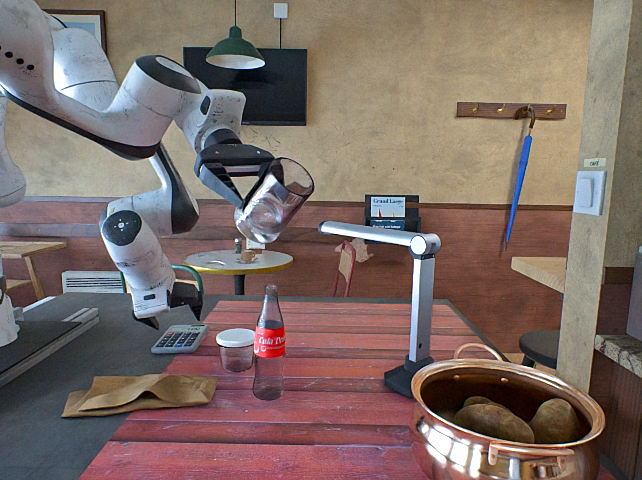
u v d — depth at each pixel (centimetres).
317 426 75.0
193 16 267.7
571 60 272.6
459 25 269.3
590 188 88.7
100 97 83.2
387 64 272.4
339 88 274.3
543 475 50.8
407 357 89.7
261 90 266.9
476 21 269.0
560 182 283.5
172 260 289.4
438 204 284.4
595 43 90.5
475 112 274.8
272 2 266.8
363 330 121.7
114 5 266.6
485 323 296.8
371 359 102.6
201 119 75.4
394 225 284.4
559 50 271.7
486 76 273.7
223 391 86.4
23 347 94.6
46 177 281.3
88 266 289.7
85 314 118.9
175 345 104.8
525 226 287.3
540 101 276.1
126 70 272.1
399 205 283.6
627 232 86.1
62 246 268.0
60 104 66.6
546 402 63.5
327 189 283.4
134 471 62.9
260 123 269.7
